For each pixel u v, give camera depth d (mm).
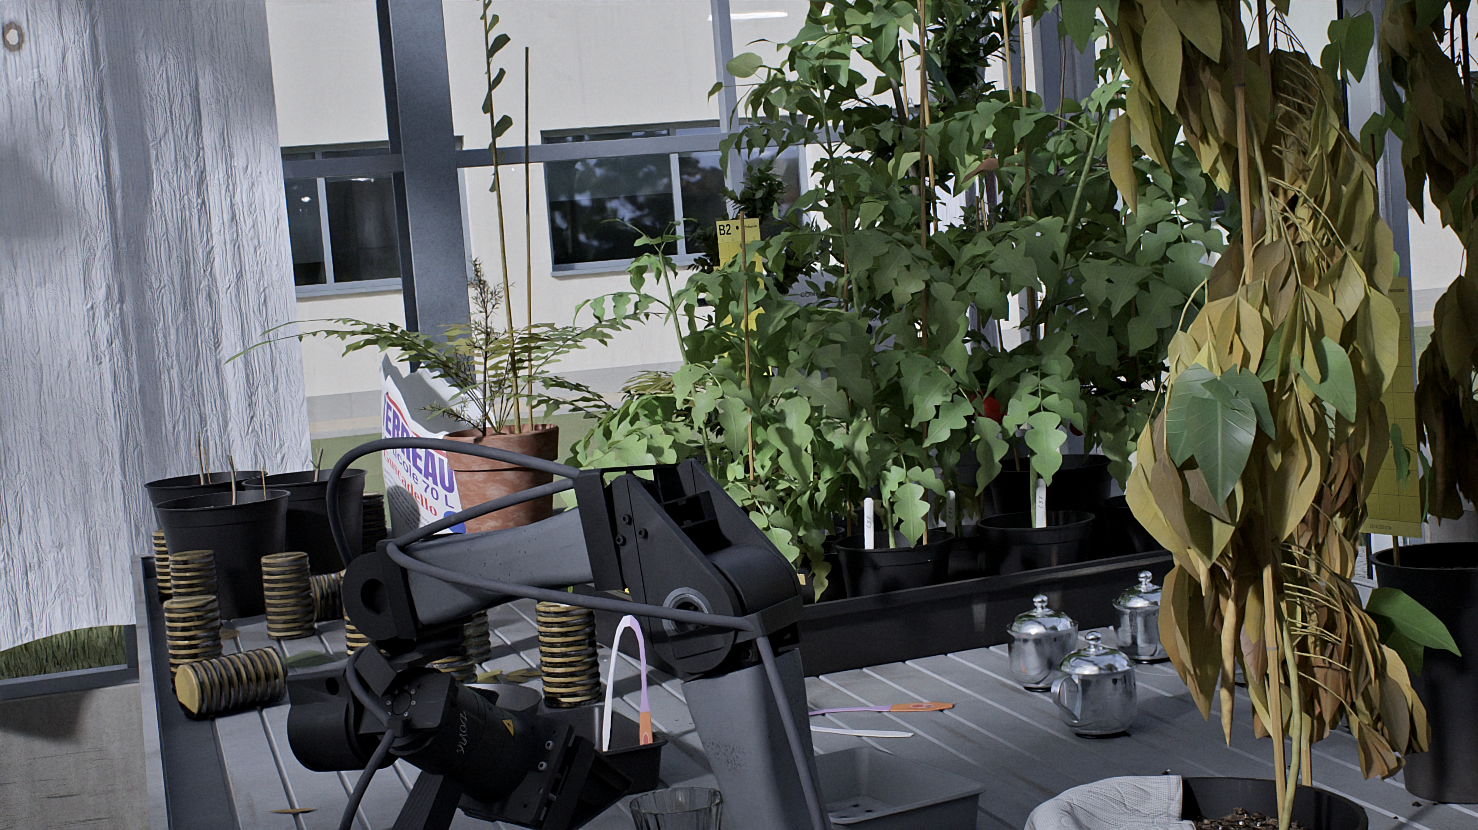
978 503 3226
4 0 4426
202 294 4602
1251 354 1286
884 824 1944
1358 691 1348
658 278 2818
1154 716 2447
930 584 2876
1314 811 1418
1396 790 2066
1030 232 2846
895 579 2860
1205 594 1413
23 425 4504
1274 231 1305
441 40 4744
